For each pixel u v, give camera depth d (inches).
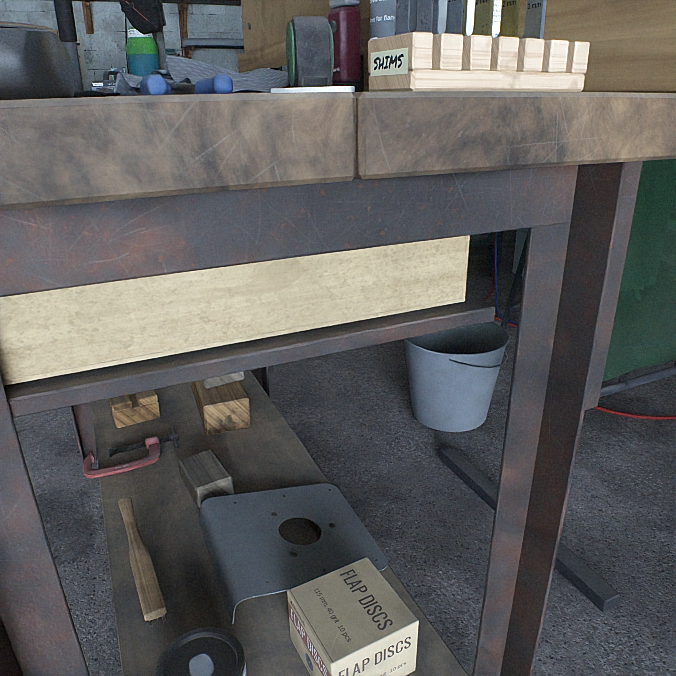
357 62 27.02
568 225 19.36
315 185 13.39
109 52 282.64
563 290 20.27
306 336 17.39
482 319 19.54
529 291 19.68
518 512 24.05
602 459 57.49
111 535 37.35
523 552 25.11
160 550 36.08
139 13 154.37
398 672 27.47
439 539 47.54
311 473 43.43
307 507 38.89
